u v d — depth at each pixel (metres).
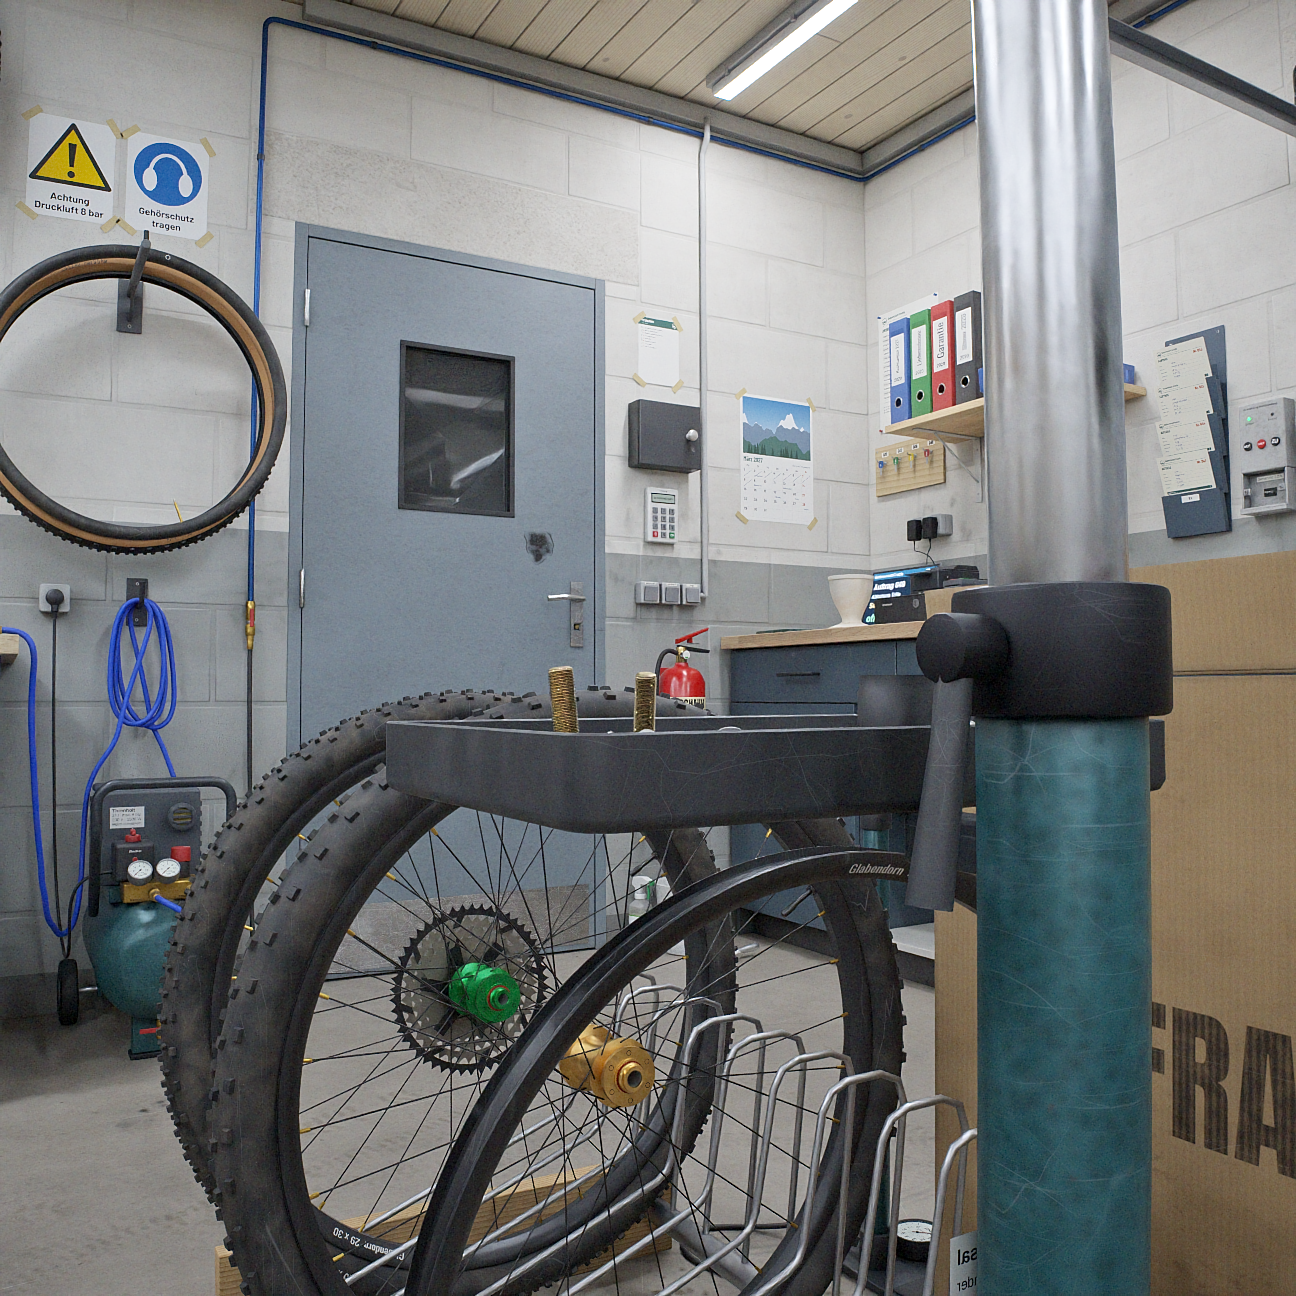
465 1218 0.659
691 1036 1.272
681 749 0.406
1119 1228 0.374
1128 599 0.376
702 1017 1.519
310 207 3.100
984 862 0.402
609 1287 1.460
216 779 2.350
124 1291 1.430
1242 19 2.825
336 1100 2.149
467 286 3.328
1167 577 1.031
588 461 3.506
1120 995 0.378
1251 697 0.969
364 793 1.003
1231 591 0.979
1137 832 0.384
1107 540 0.390
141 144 2.883
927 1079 2.261
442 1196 0.685
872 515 4.041
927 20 3.245
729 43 3.373
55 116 2.782
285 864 3.004
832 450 3.982
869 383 4.066
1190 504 2.911
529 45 3.378
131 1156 1.866
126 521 2.839
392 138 3.225
